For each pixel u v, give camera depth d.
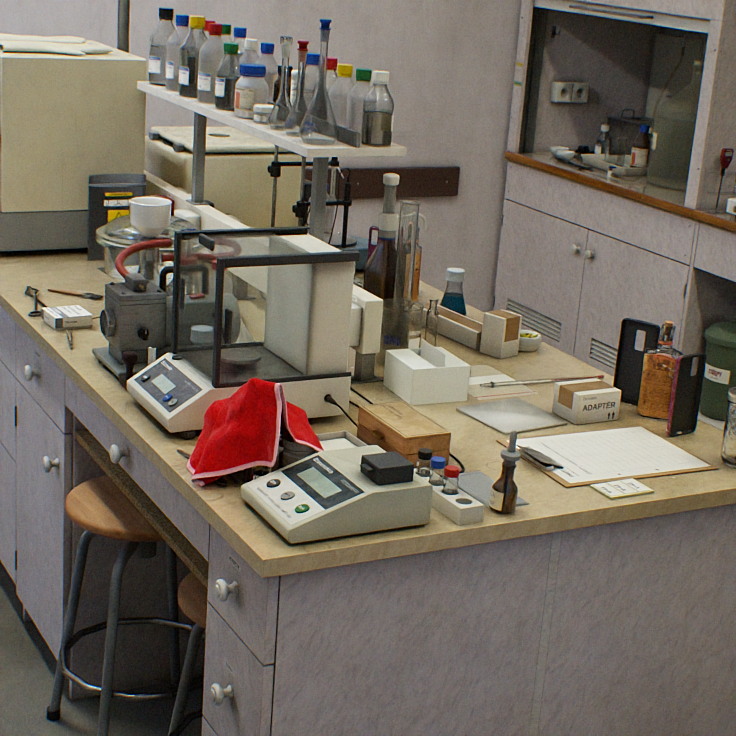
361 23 5.572
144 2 5.153
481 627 2.322
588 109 6.092
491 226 6.134
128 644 3.218
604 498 2.380
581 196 5.582
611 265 5.450
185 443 2.484
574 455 2.555
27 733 3.054
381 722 2.283
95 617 3.158
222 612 2.278
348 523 2.145
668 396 2.768
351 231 5.825
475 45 5.835
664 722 2.593
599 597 2.424
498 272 6.143
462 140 5.940
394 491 2.166
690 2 4.933
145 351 2.826
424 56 5.742
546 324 5.865
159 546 3.180
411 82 5.750
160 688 3.267
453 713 2.349
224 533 2.189
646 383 2.775
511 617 2.345
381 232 3.134
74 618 3.033
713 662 2.606
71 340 2.993
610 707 2.516
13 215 3.623
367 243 3.816
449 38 5.770
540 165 5.773
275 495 2.198
